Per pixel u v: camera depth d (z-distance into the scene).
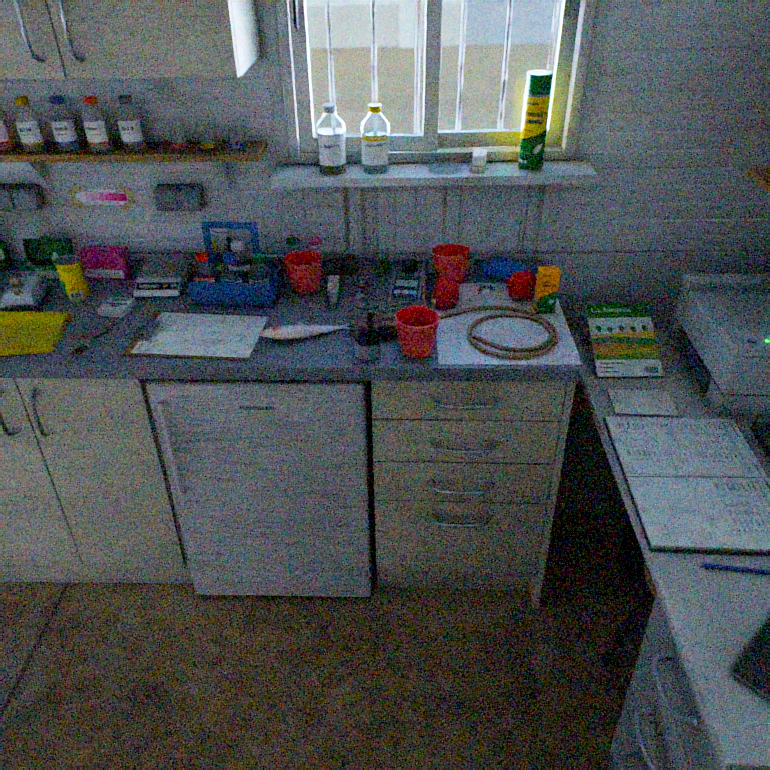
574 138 1.946
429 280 2.063
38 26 1.586
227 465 1.900
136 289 2.005
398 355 1.722
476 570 2.113
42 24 1.584
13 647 2.125
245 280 1.937
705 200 2.039
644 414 1.744
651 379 1.877
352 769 1.803
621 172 2.005
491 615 2.172
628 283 2.195
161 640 2.129
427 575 2.232
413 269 1.986
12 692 2.005
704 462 1.583
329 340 1.790
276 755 1.837
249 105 1.948
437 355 1.718
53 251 2.161
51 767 1.830
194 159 1.908
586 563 2.333
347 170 1.968
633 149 1.969
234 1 1.584
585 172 1.895
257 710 1.938
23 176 2.093
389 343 1.771
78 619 2.201
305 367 1.688
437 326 1.686
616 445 1.638
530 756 1.820
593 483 2.411
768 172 1.728
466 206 2.079
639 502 1.481
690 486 1.518
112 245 2.203
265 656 2.074
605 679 1.992
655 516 1.447
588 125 1.935
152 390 1.769
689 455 1.604
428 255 2.171
